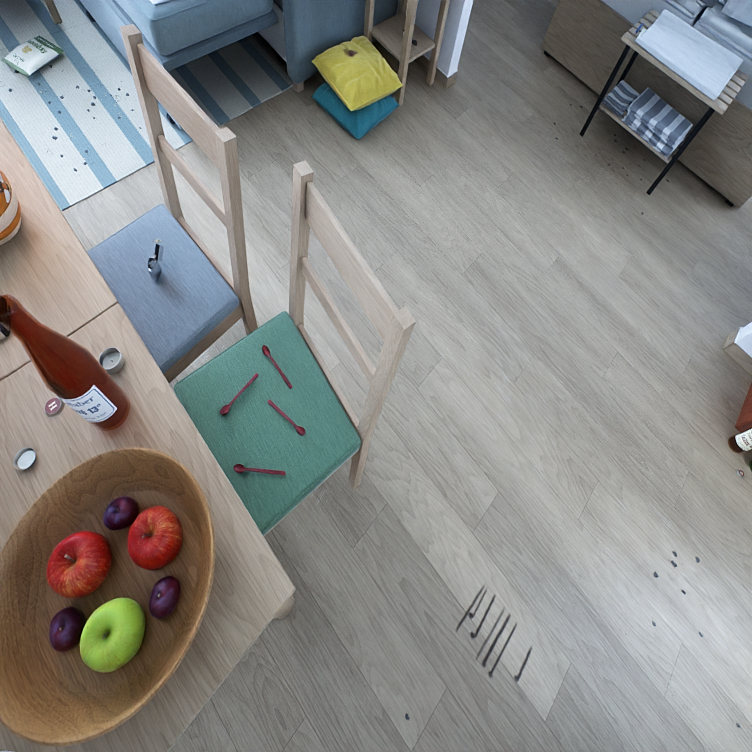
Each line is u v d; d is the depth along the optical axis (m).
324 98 2.171
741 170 2.367
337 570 1.346
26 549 0.563
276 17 2.000
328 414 1.055
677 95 2.419
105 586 0.587
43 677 0.531
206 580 0.586
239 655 0.588
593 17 2.544
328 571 1.341
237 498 0.671
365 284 0.795
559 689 1.312
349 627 1.287
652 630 1.431
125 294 1.098
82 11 2.239
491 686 1.285
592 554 1.503
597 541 1.525
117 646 0.514
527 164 2.344
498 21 2.940
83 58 2.098
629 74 2.543
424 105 2.410
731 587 1.539
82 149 1.865
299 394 1.064
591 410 1.750
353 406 1.584
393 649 1.282
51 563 0.536
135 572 0.599
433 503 1.484
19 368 0.701
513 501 1.535
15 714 0.485
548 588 1.430
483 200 2.163
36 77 1.993
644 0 2.353
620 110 2.382
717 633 1.464
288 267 1.793
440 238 2.005
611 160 2.489
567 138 2.508
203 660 0.579
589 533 1.533
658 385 1.862
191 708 0.556
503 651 1.329
